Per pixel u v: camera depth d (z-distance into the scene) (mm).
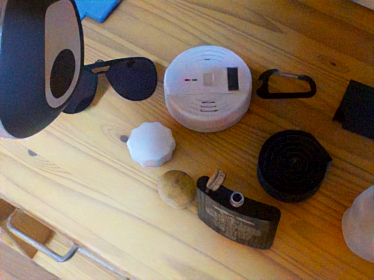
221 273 699
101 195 745
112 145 774
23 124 389
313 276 695
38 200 744
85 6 866
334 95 797
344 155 759
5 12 353
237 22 852
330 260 702
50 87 388
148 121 788
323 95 797
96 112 796
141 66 804
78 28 404
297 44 833
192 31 848
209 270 701
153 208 736
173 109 766
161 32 848
